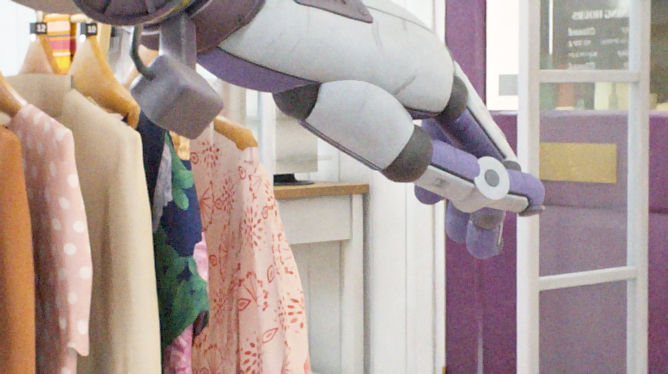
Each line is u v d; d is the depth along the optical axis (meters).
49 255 1.429
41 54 1.587
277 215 1.512
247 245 1.527
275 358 1.497
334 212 4.497
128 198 1.447
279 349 1.499
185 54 0.528
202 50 0.584
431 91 0.620
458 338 4.332
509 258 4.183
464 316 4.311
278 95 0.606
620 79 3.154
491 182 0.637
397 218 4.489
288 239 4.386
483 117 0.646
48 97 1.568
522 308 3.006
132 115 1.553
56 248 1.415
